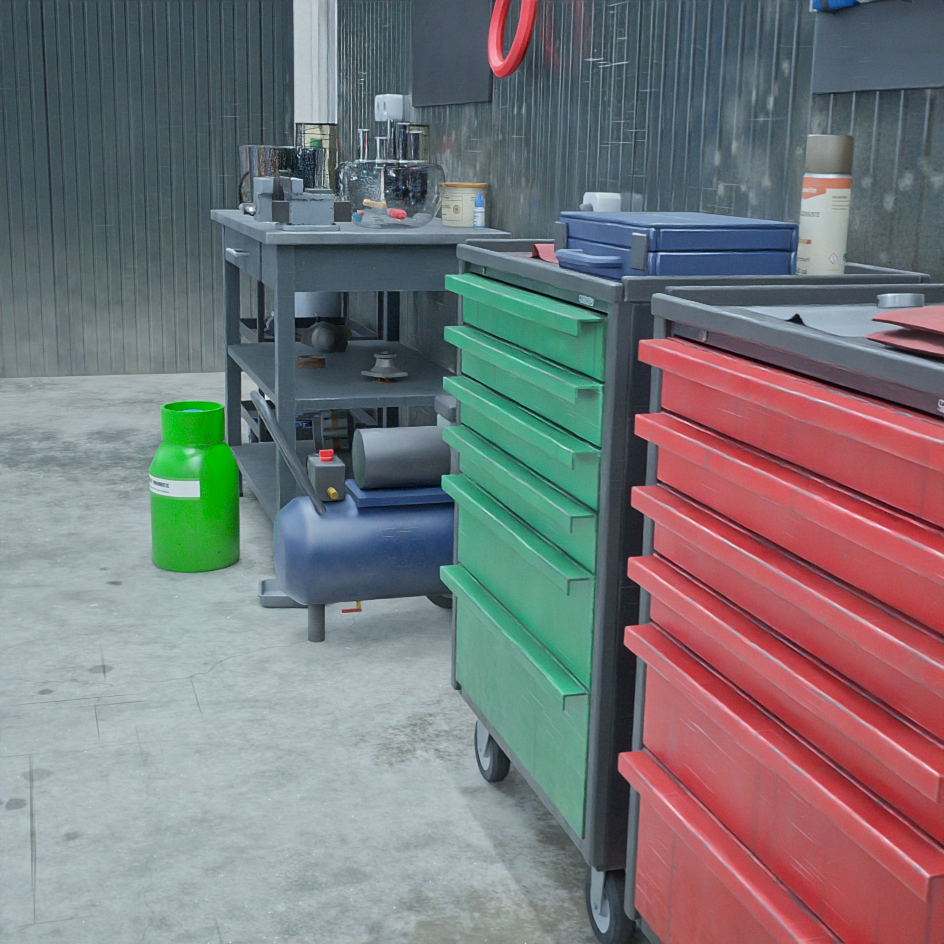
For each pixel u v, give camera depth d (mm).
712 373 1423
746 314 1557
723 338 1494
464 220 3704
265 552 3940
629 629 1664
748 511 1435
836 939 1313
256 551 3948
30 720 2775
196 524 3704
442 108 4160
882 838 1170
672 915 1664
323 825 2375
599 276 1918
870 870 1250
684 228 1780
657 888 1703
